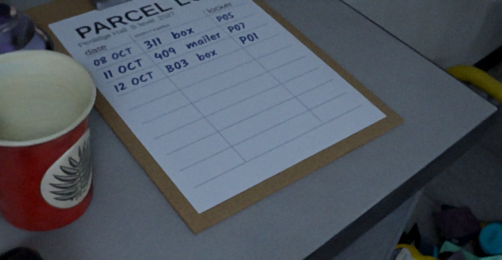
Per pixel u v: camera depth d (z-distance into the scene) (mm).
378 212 527
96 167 507
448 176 1804
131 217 477
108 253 453
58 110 460
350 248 653
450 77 639
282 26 660
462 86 631
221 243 470
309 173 525
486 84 1620
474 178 1810
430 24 1575
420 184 568
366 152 552
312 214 498
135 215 479
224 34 639
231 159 524
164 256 457
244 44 631
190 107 561
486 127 617
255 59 617
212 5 671
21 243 450
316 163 532
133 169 510
